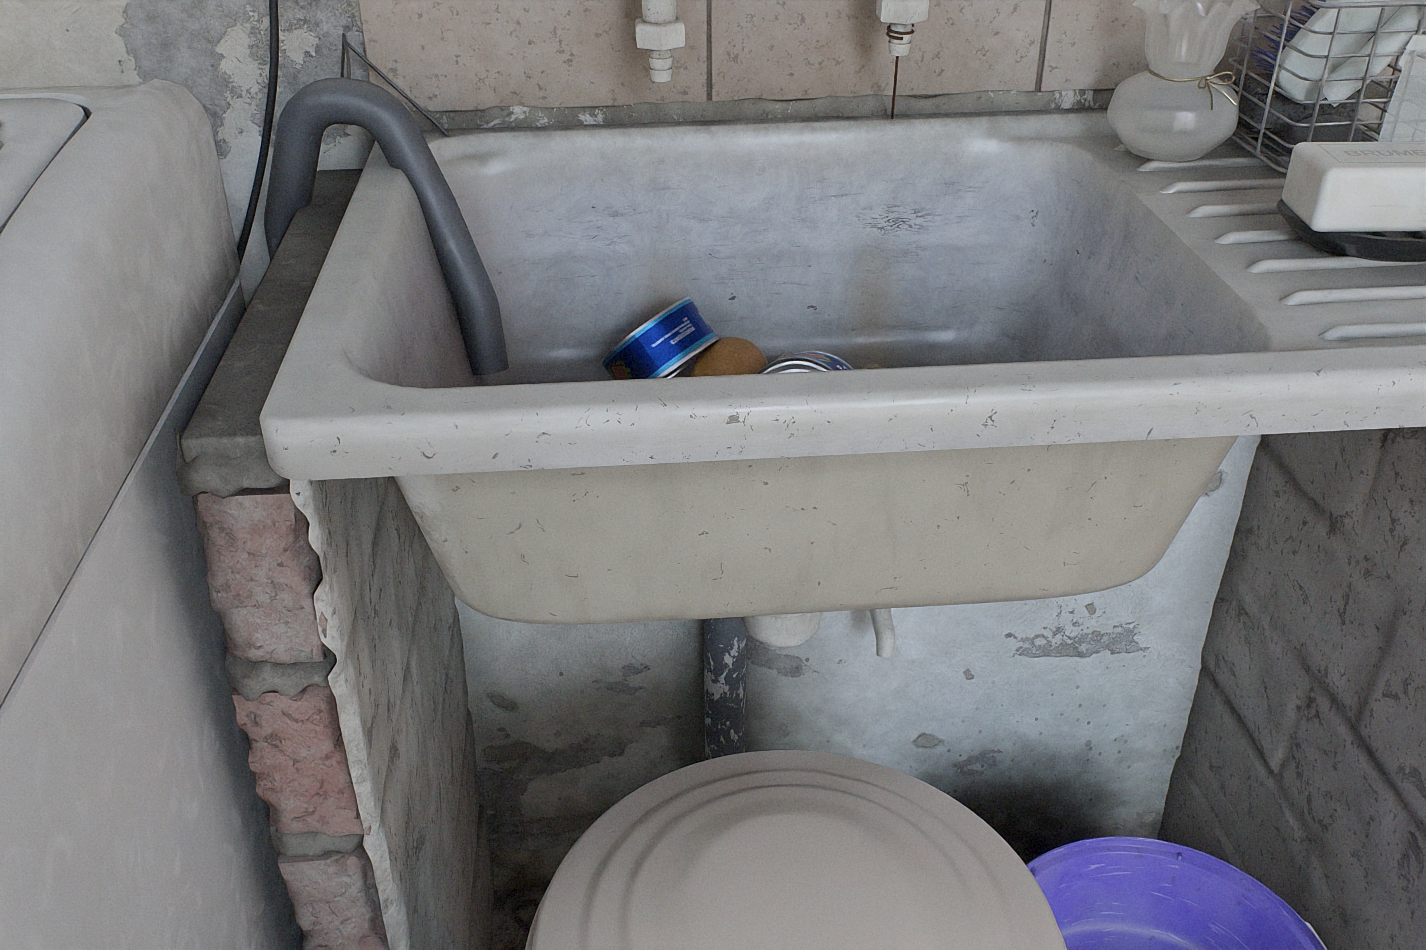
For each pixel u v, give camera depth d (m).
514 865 1.480
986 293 1.074
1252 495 1.268
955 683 1.386
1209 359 0.677
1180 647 1.384
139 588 0.674
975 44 1.021
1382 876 1.076
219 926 0.776
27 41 0.977
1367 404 0.671
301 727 0.781
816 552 0.755
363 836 0.840
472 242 0.969
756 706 1.382
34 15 0.968
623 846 0.812
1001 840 0.828
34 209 0.636
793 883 0.754
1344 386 0.664
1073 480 0.732
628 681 1.350
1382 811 1.072
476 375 0.998
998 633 1.354
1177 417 0.666
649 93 1.022
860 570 0.769
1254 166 0.968
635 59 1.007
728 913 0.739
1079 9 1.013
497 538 0.732
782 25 1.002
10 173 0.669
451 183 0.998
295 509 0.703
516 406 0.642
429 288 0.917
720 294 1.065
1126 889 1.180
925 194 1.047
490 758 1.392
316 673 0.760
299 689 0.763
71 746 0.583
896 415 0.653
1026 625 1.352
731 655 1.277
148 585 0.687
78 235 0.631
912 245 1.061
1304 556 1.177
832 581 0.773
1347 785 1.123
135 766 0.657
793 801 0.823
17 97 0.761
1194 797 1.429
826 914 0.736
